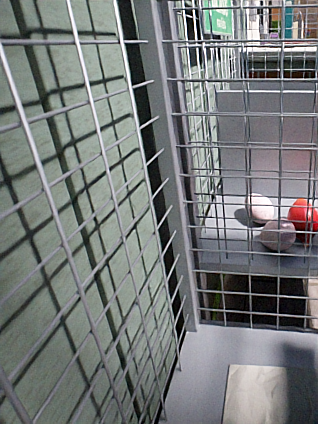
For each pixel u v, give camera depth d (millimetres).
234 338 424
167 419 332
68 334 209
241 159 594
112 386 218
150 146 343
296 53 899
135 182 301
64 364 206
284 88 714
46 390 190
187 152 373
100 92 239
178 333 452
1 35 156
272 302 752
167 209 351
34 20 173
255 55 912
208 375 377
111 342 265
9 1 161
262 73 952
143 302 323
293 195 615
